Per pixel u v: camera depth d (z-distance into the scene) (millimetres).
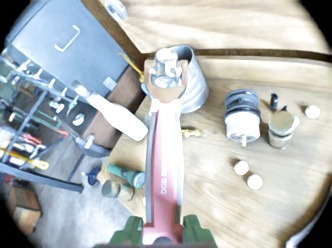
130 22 509
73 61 603
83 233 1557
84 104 834
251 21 314
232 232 329
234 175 388
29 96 6662
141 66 1086
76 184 1870
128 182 538
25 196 2096
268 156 369
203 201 394
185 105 523
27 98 6730
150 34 518
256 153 386
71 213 1786
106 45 687
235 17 326
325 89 344
